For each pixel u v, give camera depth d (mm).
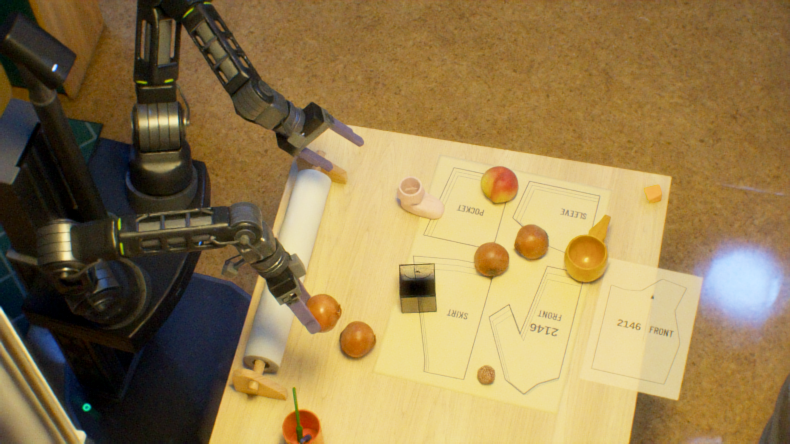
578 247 3332
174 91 3248
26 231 3237
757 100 4617
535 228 3321
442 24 4812
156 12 3164
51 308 3266
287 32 4825
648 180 3450
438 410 3199
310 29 4827
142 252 2771
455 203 3444
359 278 3362
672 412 4131
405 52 4765
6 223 3234
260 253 2796
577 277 3290
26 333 4337
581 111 4626
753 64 4684
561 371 3229
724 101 4621
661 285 3318
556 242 3382
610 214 3411
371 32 4809
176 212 2788
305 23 4839
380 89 4700
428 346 3272
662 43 4738
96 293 3054
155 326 3291
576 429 3163
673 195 4466
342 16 4846
